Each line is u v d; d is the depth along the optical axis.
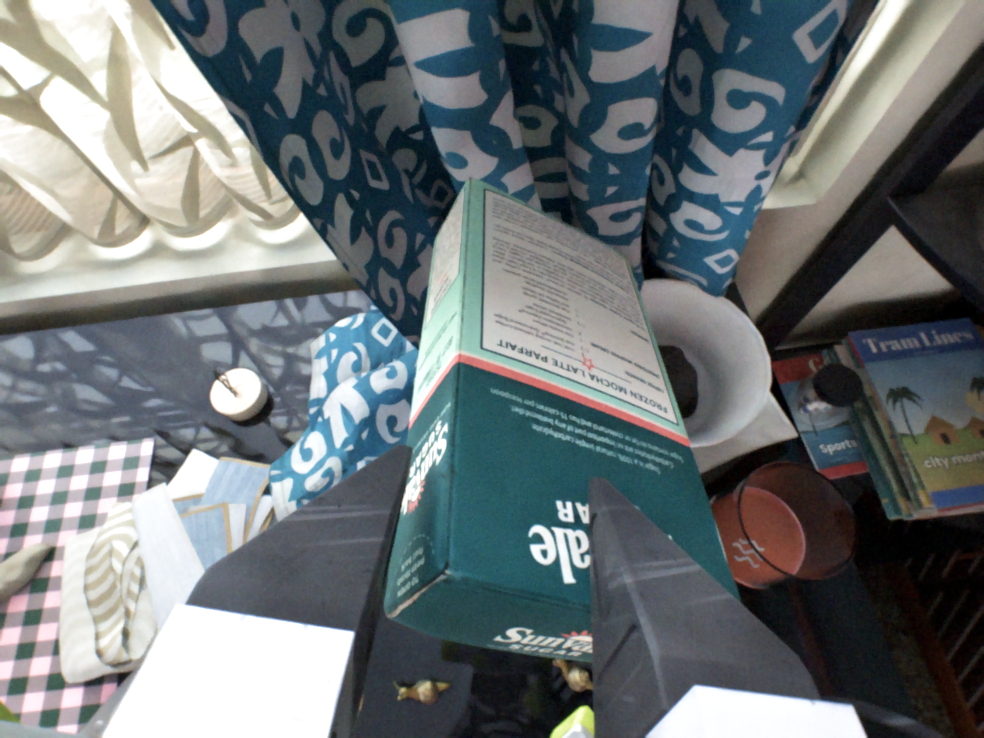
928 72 0.463
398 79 0.381
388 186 0.370
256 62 0.241
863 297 0.826
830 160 0.579
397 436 0.497
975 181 0.606
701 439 0.436
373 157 0.359
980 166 0.583
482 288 0.174
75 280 0.586
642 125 0.307
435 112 0.270
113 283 0.582
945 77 0.470
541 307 0.180
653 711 0.077
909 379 0.762
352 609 0.078
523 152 0.308
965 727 0.959
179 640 0.061
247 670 0.059
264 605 0.076
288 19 0.262
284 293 0.630
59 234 0.590
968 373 0.763
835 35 0.262
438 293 0.195
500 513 0.120
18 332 0.627
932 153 0.507
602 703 0.099
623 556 0.102
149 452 0.508
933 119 0.513
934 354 0.780
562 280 0.199
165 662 0.059
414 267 0.414
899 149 0.545
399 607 0.121
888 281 0.791
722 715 0.065
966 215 0.542
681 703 0.070
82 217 0.531
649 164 0.345
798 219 0.629
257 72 0.242
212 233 0.612
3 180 0.516
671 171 0.386
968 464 0.701
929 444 0.716
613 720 0.090
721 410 0.485
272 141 0.252
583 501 0.135
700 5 0.290
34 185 0.484
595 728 0.098
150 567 0.419
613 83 0.277
